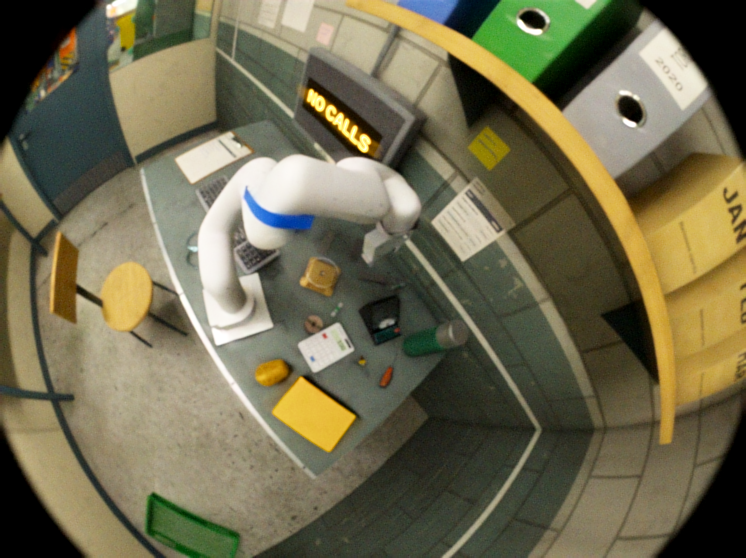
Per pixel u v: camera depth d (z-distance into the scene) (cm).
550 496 42.0
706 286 7.2
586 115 11.2
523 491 52.2
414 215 43.2
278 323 70.0
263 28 60.4
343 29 44.5
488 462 78.5
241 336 63.3
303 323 72.8
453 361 96.9
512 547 32.9
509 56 12.7
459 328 60.5
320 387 67.7
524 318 60.2
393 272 91.2
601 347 42.8
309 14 45.0
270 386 62.6
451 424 125.1
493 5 11.4
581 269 41.1
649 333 22.9
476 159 48.0
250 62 82.2
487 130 41.7
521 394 74.4
